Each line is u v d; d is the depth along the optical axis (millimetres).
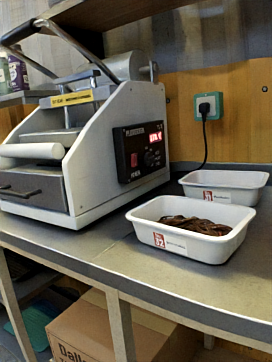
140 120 669
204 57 764
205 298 317
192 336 865
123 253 440
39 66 690
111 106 578
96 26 825
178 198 527
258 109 680
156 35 798
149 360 633
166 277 366
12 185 620
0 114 1476
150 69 699
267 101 662
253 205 569
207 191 606
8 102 1069
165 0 661
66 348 741
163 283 354
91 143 536
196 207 502
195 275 363
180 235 394
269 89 651
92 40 870
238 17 655
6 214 701
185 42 764
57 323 795
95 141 545
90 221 550
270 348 295
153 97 710
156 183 755
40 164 679
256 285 326
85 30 842
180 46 769
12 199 637
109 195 592
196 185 608
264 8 601
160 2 673
